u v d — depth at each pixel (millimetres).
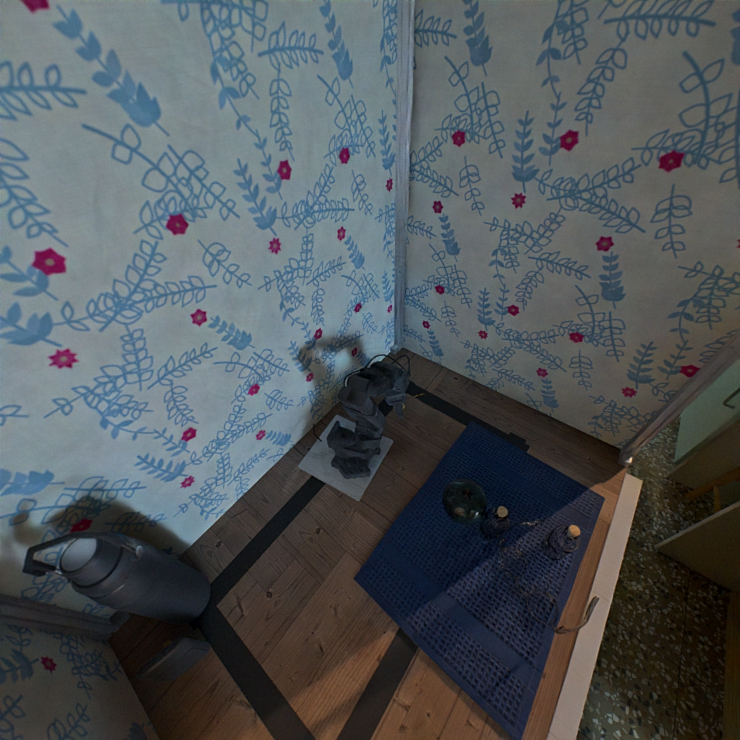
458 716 464
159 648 537
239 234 446
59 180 292
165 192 358
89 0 262
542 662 495
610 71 408
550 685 480
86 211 314
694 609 1127
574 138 466
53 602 462
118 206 332
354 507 672
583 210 509
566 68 430
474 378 874
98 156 305
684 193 430
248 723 473
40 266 306
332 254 605
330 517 661
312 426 809
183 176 365
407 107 567
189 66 329
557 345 669
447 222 660
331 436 693
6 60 244
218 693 496
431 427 789
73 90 276
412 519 646
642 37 377
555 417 782
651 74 389
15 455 353
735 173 394
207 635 544
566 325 633
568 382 704
